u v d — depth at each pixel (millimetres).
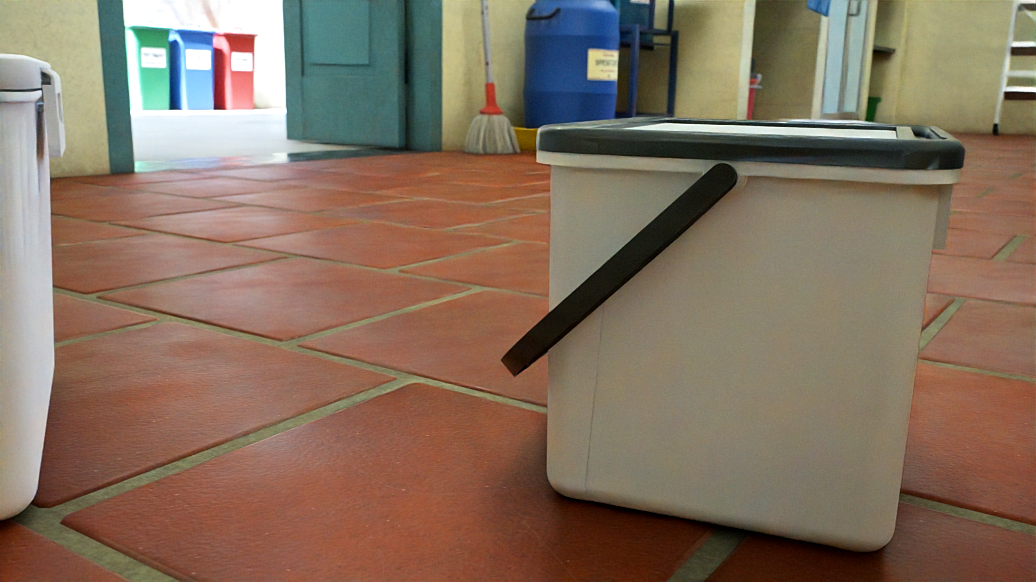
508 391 609
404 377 639
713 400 405
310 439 519
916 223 363
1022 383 649
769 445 400
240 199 1573
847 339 378
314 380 622
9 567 377
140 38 5590
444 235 1240
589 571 383
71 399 576
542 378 638
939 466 500
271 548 397
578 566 387
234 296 861
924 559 400
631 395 419
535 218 1420
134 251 1075
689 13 3312
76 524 415
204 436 520
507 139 2773
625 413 422
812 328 383
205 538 404
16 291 393
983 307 882
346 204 1539
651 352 412
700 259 394
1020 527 436
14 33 1742
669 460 419
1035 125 5024
